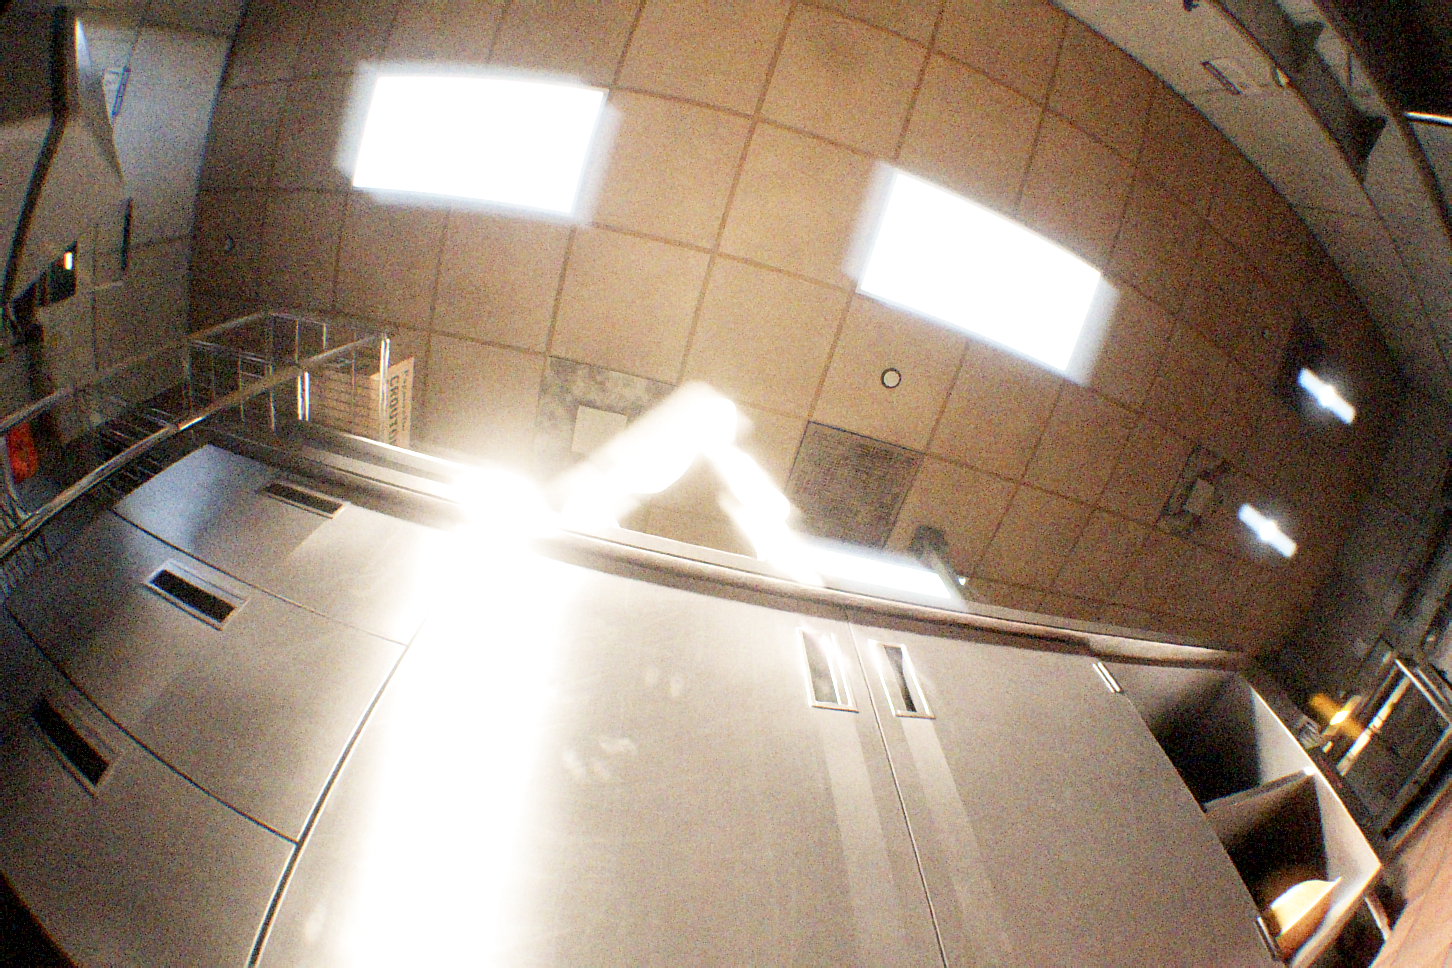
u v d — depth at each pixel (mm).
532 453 2469
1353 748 2431
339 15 1376
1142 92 1747
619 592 638
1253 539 3022
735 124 1888
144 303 1501
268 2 1189
